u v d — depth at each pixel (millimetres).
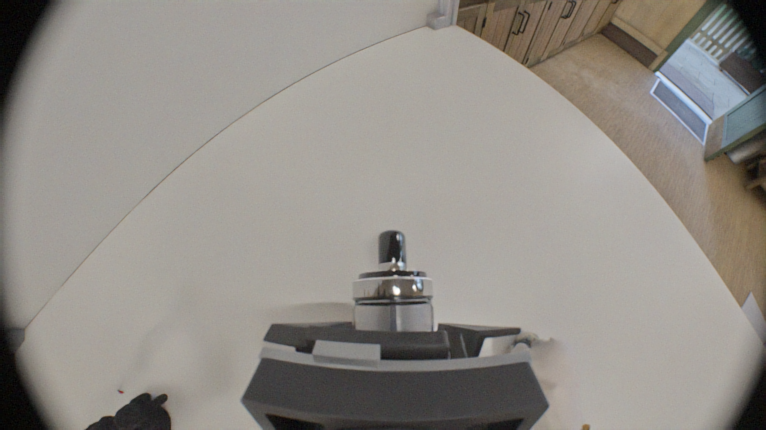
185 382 193
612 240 233
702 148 1315
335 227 255
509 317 214
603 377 179
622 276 216
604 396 171
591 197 254
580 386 179
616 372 178
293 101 328
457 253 240
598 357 188
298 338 83
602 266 223
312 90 334
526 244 239
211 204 273
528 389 60
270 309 226
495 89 322
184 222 266
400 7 333
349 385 66
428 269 235
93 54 127
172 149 276
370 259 241
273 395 59
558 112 306
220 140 312
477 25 833
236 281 237
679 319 186
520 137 288
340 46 340
